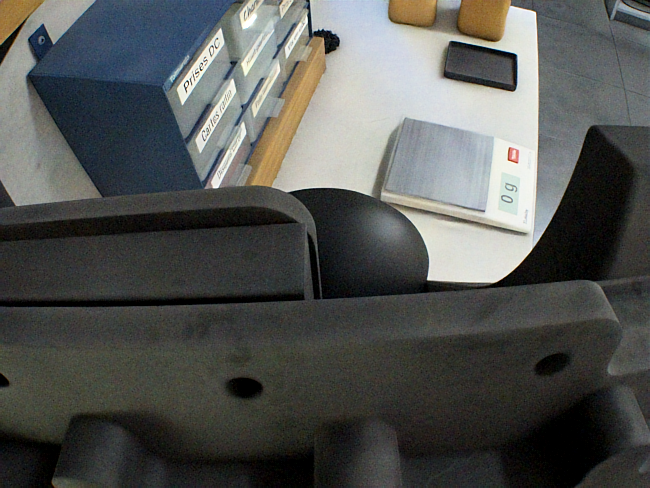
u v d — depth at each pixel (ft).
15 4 0.619
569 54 6.696
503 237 1.763
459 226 1.797
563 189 5.366
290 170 1.971
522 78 2.221
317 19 2.522
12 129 1.211
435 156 1.875
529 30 2.438
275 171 1.933
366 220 0.450
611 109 6.056
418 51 2.341
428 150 1.893
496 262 1.711
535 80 2.213
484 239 1.763
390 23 2.477
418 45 2.367
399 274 0.450
